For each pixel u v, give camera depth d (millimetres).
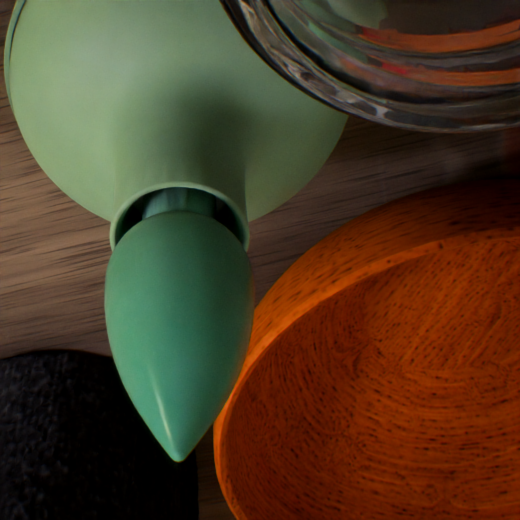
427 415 271
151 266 129
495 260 247
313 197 250
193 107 157
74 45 165
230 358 124
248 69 161
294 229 256
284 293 208
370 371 268
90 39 163
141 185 144
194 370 120
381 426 271
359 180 246
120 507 247
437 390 270
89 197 181
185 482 275
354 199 249
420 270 250
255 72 161
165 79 160
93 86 165
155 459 267
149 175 145
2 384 275
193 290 126
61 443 255
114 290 132
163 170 145
